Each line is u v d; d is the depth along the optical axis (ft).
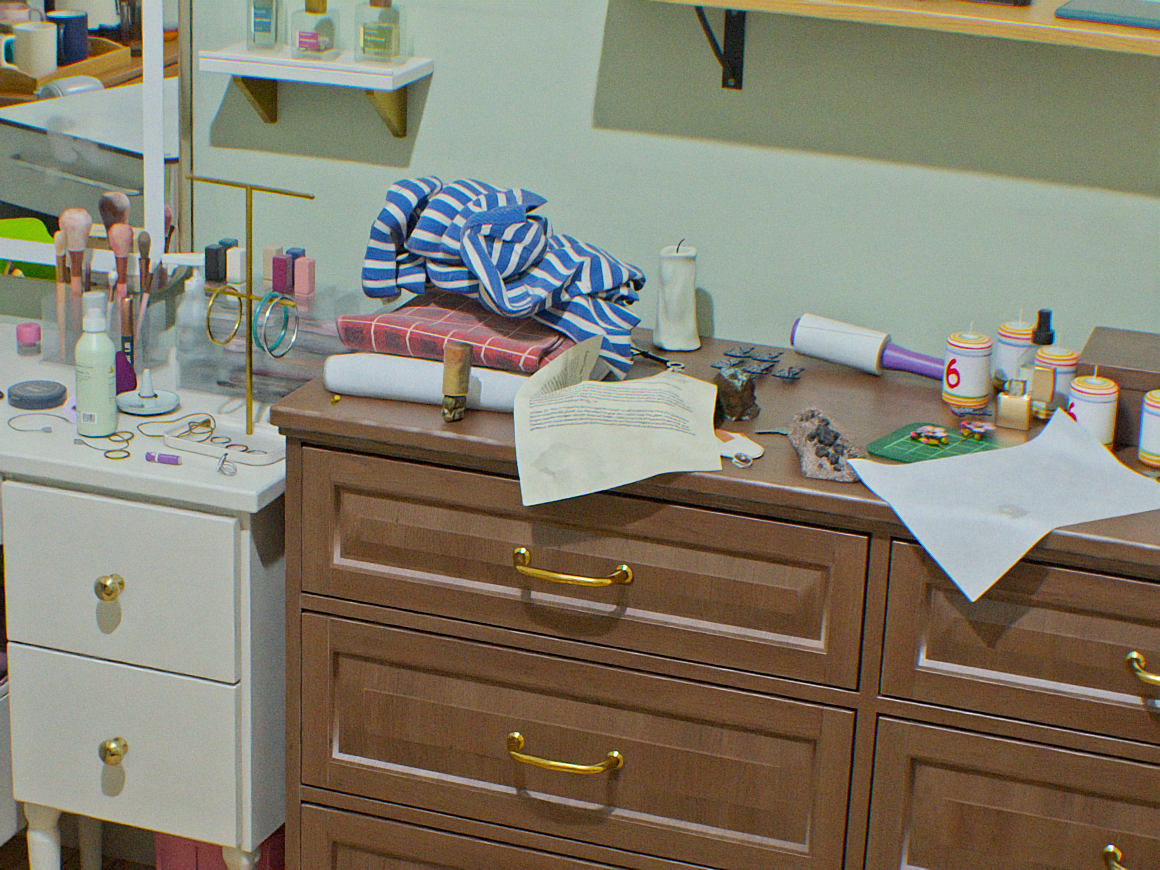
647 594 10.027
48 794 11.398
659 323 11.022
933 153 10.698
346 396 10.425
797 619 9.826
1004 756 9.671
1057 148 10.497
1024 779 9.691
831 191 10.913
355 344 10.468
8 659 11.256
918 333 10.963
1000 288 10.769
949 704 9.691
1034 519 9.330
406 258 10.751
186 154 11.791
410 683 10.544
